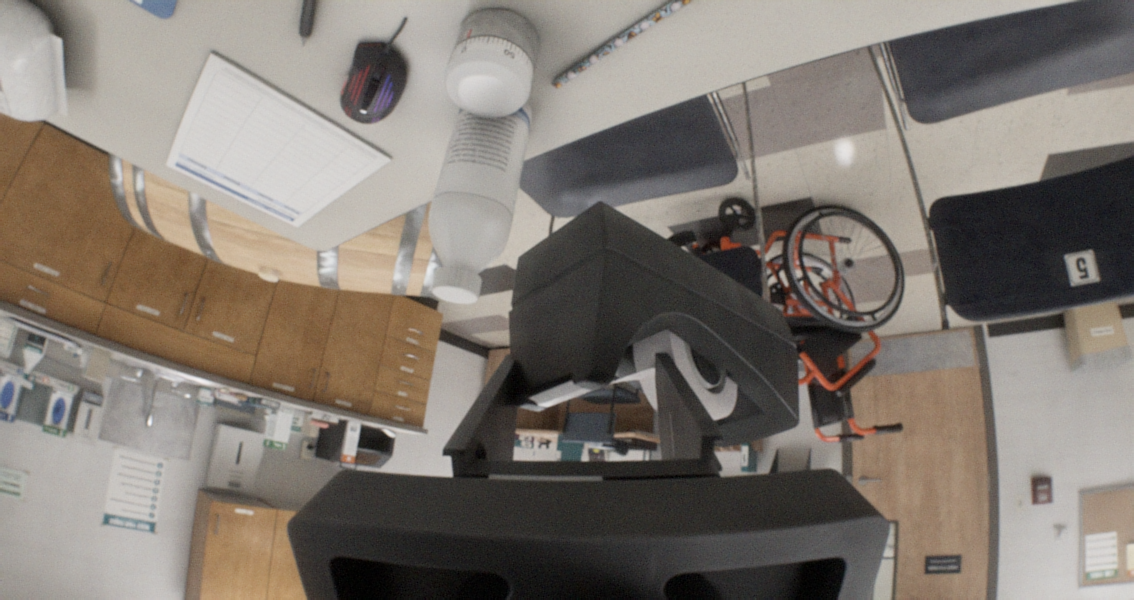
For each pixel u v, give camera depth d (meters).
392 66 0.346
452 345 3.897
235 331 1.985
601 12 0.301
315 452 2.730
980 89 0.568
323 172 0.513
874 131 1.263
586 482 0.082
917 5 0.240
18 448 1.378
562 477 0.091
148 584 1.765
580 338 0.140
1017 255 0.569
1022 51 0.478
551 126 0.424
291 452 2.652
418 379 2.867
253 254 1.024
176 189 0.882
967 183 1.372
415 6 0.304
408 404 2.778
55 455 1.529
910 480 2.530
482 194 0.339
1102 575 1.547
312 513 0.068
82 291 1.410
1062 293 0.513
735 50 0.316
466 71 0.292
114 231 1.540
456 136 0.359
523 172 0.988
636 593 0.066
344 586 0.072
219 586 1.861
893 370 2.833
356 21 0.316
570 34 0.323
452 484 0.081
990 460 2.251
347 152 0.475
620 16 0.303
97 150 1.514
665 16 0.291
